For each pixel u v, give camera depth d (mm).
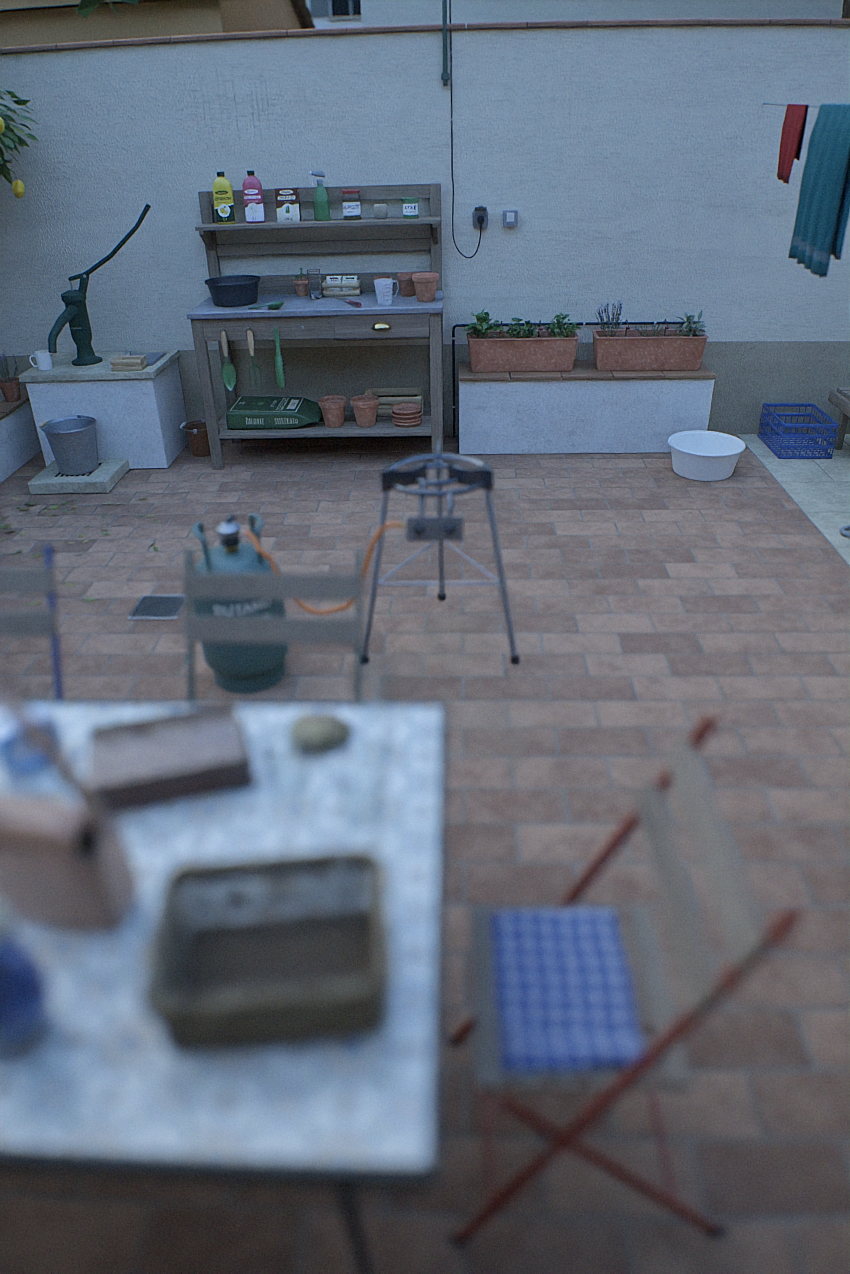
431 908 1199
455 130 4378
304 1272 1442
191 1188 1566
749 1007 1863
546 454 4910
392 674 3026
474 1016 1363
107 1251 1473
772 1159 1580
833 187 3377
